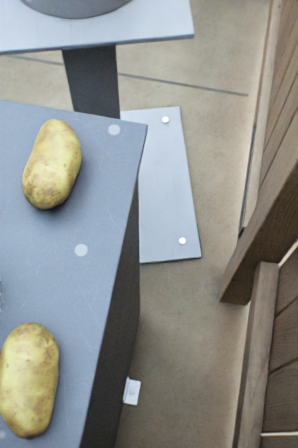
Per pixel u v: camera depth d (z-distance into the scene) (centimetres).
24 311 59.3
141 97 183.9
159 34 85.2
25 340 53.6
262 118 140.4
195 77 186.7
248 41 191.8
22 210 63.2
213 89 185.1
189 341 157.3
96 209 63.3
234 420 150.4
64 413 55.9
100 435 90.0
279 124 118.1
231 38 192.2
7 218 62.9
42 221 62.8
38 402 52.6
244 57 189.6
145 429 149.4
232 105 183.2
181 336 157.8
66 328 58.8
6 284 60.3
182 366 155.0
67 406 56.2
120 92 184.4
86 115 67.4
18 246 61.8
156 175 173.1
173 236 166.5
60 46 84.5
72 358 57.8
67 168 60.4
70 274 60.8
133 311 121.8
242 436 109.5
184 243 165.4
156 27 85.7
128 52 189.8
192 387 153.2
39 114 67.4
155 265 164.7
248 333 120.6
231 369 154.9
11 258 61.3
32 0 85.1
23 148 65.8
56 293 60.0
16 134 66.4
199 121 181.1
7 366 52.9
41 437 55.2
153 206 169.6
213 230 168.6
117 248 61.8
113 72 111.2
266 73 144.9
